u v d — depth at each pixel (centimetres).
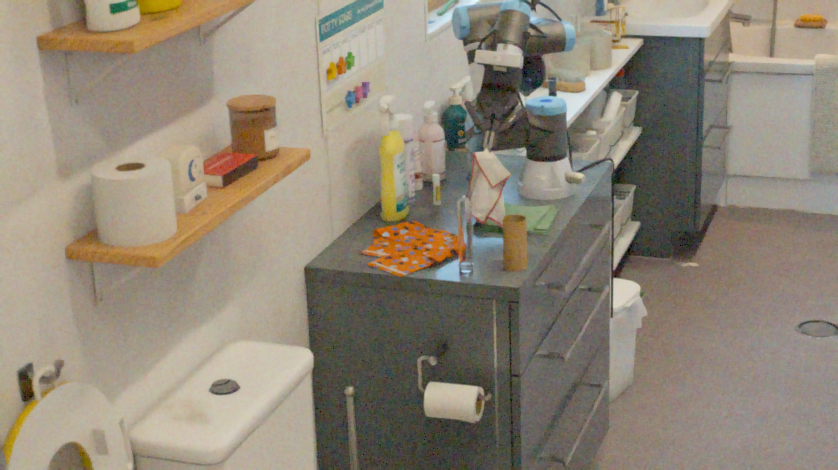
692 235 513.5
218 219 210.0
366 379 282.0
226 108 241.9
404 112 324.7
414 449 283.7
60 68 194.7
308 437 244.9
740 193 538.3
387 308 274.8
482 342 270.2
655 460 361.9
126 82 211.0
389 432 284.4
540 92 408.3
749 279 473.3
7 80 183.7
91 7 187.7
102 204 196.9
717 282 471.9
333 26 281.1
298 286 276.4
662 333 435.3
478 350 271.1
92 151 203.9
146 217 196.9
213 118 237.7
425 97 337.5
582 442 328.5
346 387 272.5
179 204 209.8
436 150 321.7
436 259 275.1
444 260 277.7
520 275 268.9
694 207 482.7
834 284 466.4
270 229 262.3
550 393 294.5
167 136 223.7
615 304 383.7
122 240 197.5
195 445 212.8
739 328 437.0
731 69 521.5
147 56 216.0
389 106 291.2
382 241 288.3
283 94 262.8
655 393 397.4
